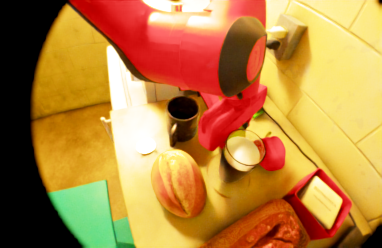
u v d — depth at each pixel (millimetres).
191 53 161
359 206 412
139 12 174
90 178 1080
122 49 185
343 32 366
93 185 402
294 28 431
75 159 1130
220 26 152
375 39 309
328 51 412
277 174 436
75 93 1297
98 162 1166
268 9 545
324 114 464
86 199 376
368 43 325
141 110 474
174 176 302
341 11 355
